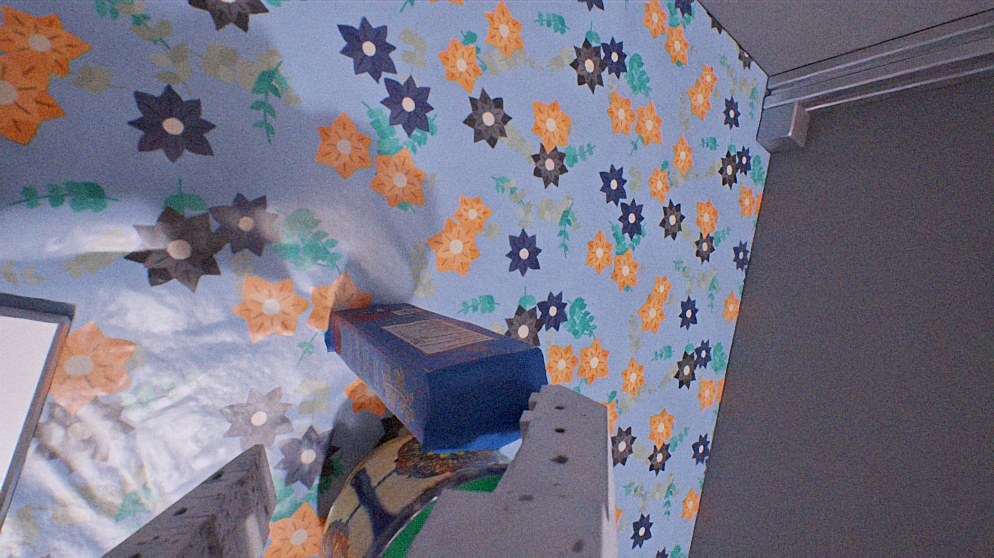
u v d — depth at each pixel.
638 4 0.280
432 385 0.095
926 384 0.265
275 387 0.179
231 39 0.163
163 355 0.158
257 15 0.167
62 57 0.139
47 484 0.143
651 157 0.296
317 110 0.181
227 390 0.169
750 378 0.347
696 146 0.322
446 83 0.211
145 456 0.157
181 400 0.162
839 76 0.329
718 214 0.344
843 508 0.281
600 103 0.267
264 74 0.169
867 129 0.325
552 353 0.259
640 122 0.288
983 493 0.236
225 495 0.073
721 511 0.340
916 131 0.301
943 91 0.294
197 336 0.163
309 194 0.181
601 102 0.268
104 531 0.152
